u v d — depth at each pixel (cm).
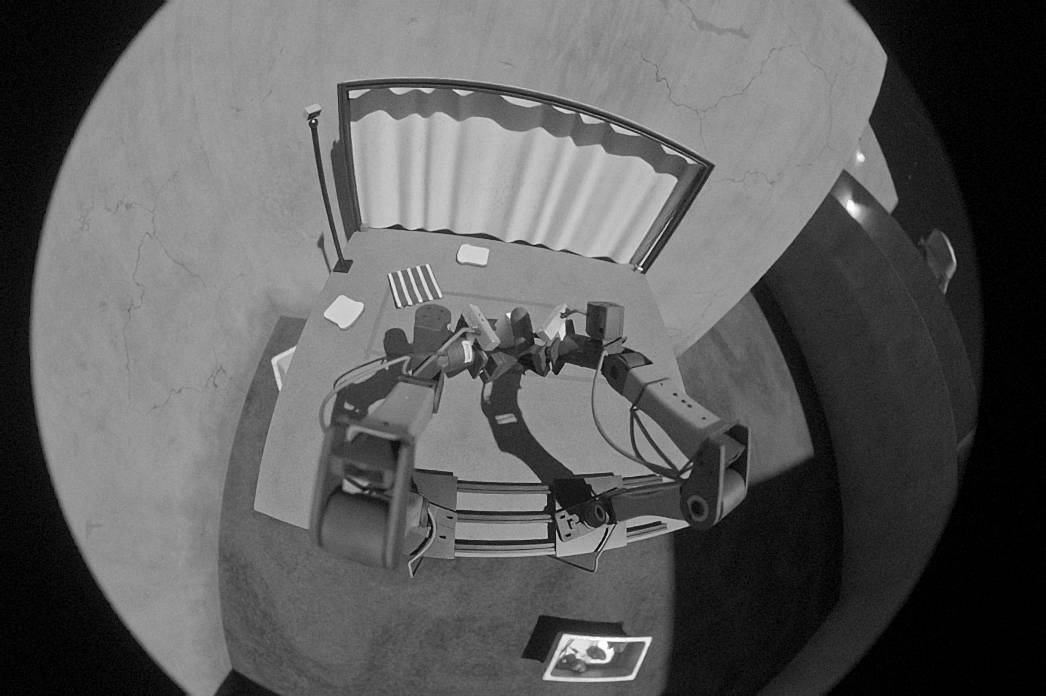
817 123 43.8
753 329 274.2
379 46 51.0
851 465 152.7
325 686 43.2
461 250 100.0
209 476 83.7
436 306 46.5
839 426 194.2
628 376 41.0
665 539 130.9
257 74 43.3
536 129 72.8
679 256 123.9
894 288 107.9
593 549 52.3
